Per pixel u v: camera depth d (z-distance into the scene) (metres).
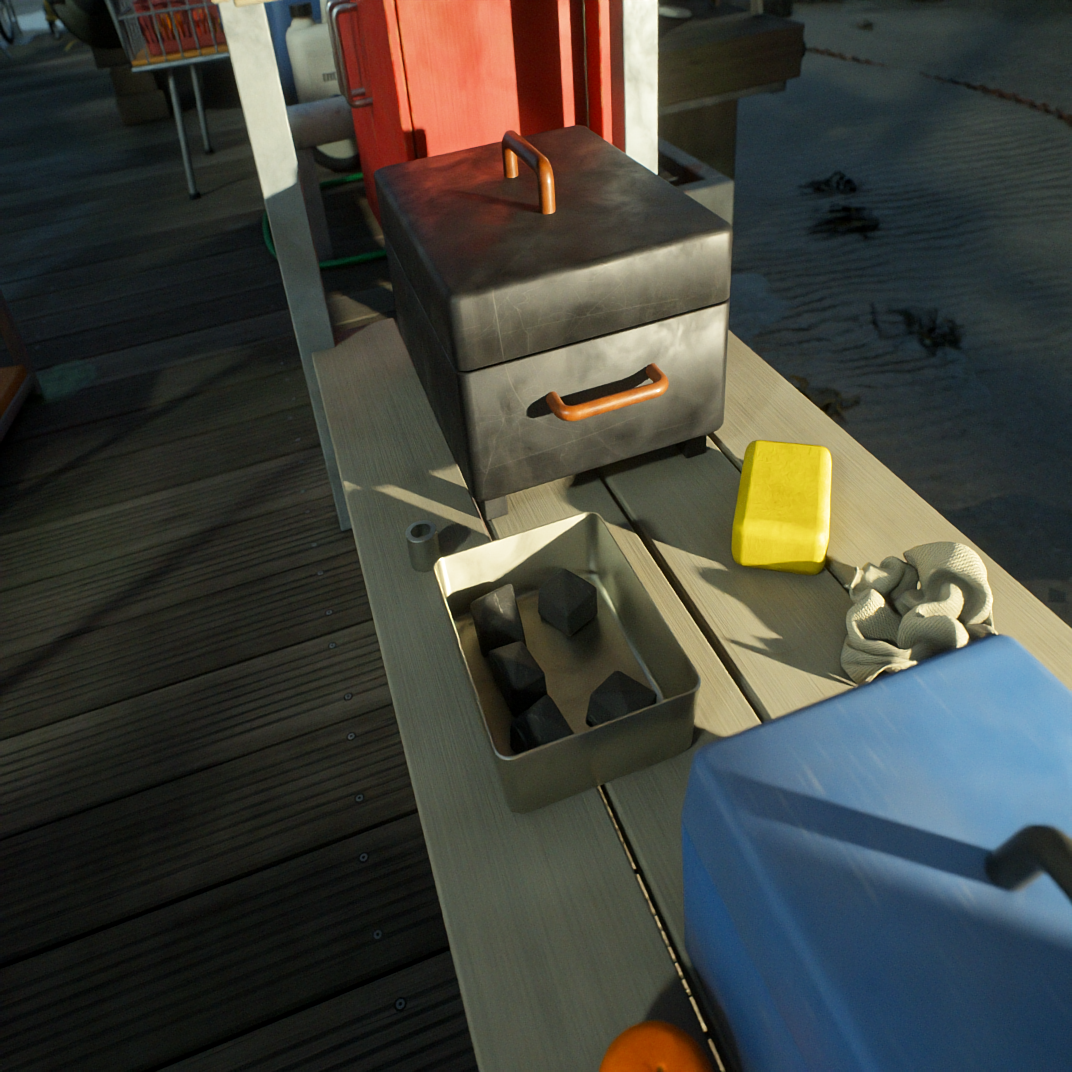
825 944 0.339
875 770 0.395
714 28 3.802
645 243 0.730
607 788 0.592
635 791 0.585
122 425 1.623
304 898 0.850
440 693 0.669
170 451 1.532
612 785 0.590
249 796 0.949
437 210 0.850
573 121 1.318
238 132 3.280
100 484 1.473
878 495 0.796
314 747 0.991
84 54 5.181
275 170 1.025
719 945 0.427
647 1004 0.480
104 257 2.356
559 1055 0.465
